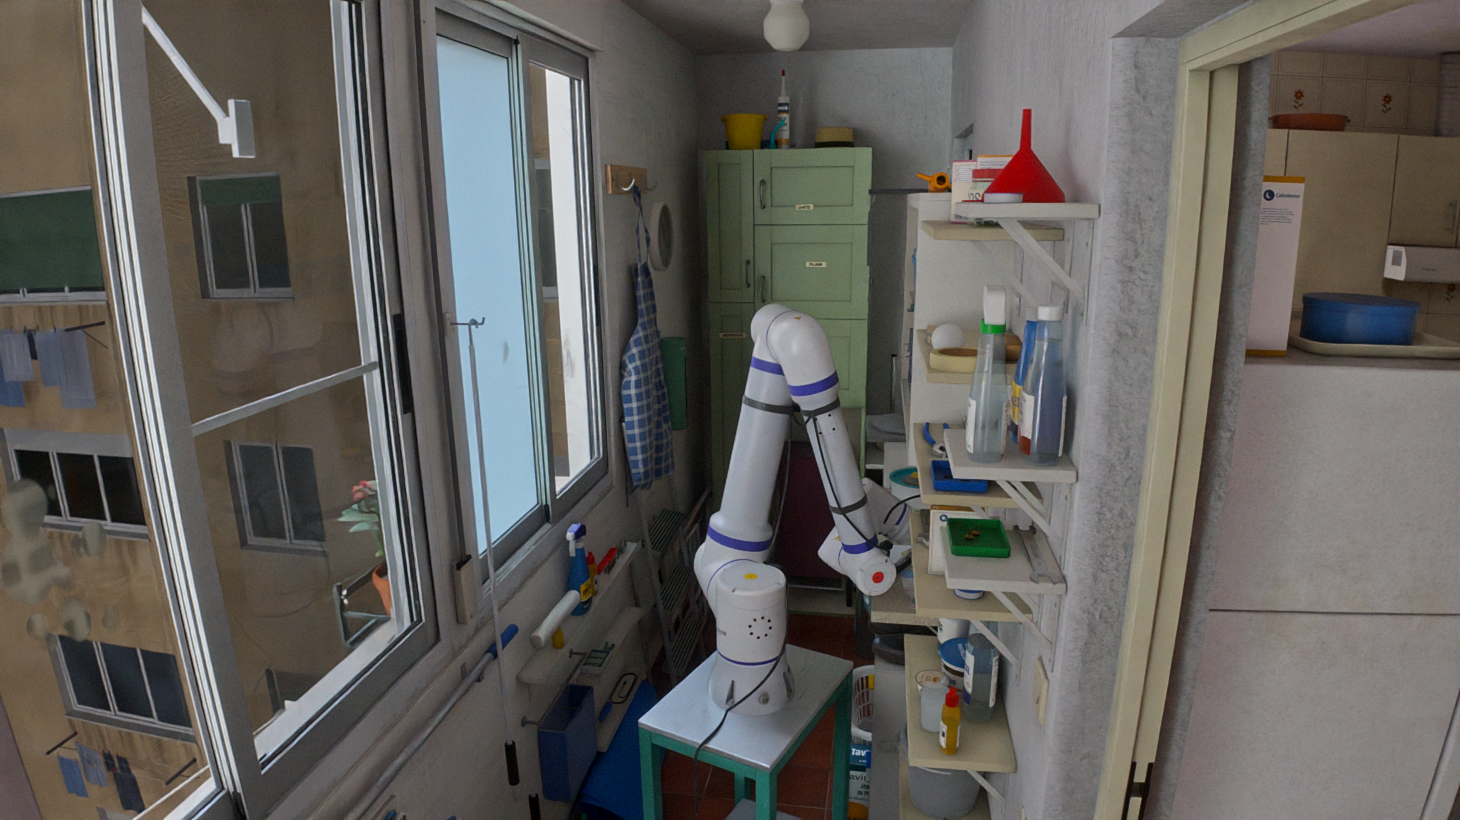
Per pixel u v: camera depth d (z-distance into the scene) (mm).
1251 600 1351
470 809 1810
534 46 2080
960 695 1738
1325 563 1316
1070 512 1194
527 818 2124
